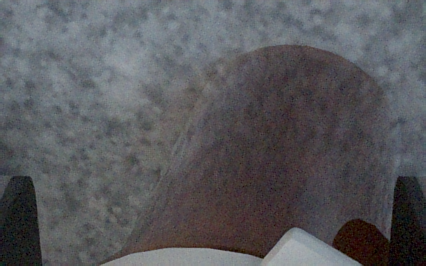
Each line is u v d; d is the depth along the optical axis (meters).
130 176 0.153
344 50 0.132
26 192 0.106
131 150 0.150
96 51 0.142
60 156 0.154
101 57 0.142
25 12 0.141
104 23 0.139
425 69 0.131
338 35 0.131
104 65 0.143
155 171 0.151
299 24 0.132
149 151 0.149
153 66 0.141
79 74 0.145
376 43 0.130
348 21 0.130
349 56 0.132
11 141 0.155
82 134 0.150
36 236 0.111
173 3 0.134
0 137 0.155
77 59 0.143
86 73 0.144
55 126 0.151
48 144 0.153
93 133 0.150
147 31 0.138
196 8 0.134
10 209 0.098
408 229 0.100
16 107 0.151
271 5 0.131
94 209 0.158
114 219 0.158
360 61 0.132
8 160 0.157
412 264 0.097
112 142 0.150
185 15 0.135
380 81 0.133
